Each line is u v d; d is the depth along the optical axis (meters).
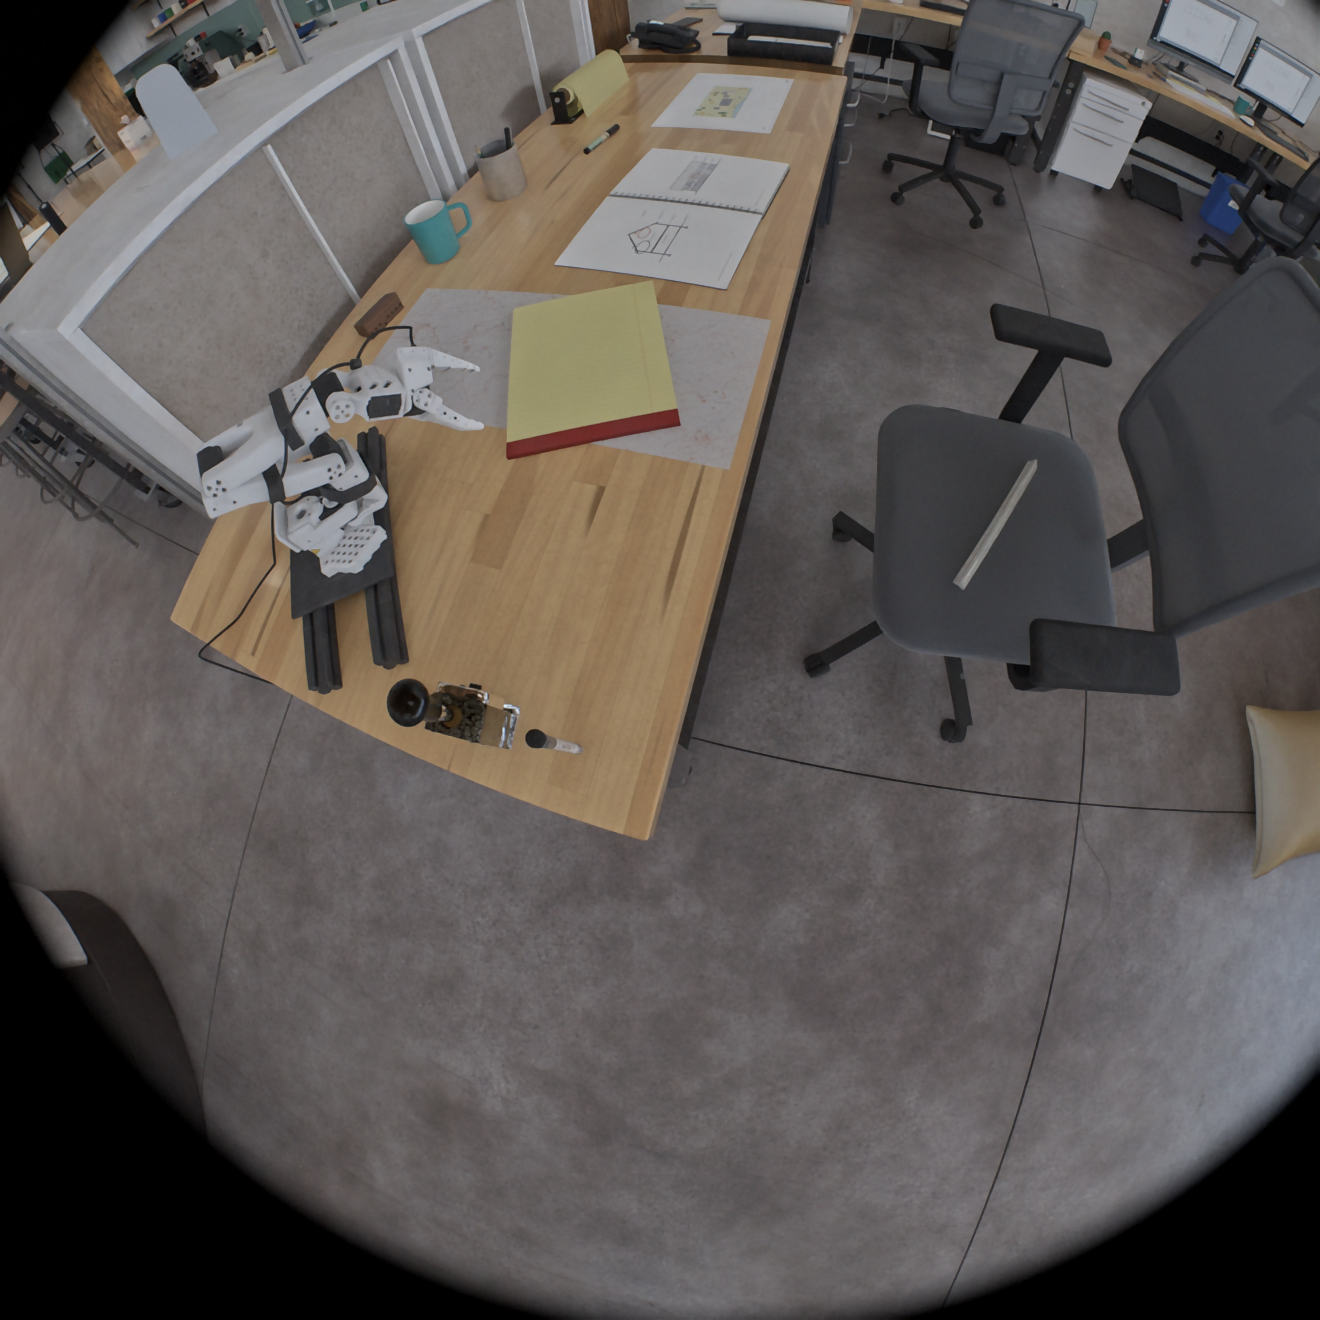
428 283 0.791
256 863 0.991
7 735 1.020
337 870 1.011
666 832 1.094
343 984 0.878
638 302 0.728
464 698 0.422
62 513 1.509
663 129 1.021
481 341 0.714
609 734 0.484
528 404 0.649
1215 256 1.995
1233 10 1.319
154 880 0.913
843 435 1.549
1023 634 0.783
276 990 0.839
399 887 1.008
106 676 1.185
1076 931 0.937
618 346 0.689
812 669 1.210
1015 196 2.242
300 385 0.394
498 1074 0.816
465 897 1.010
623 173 0.924
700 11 1.631
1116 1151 0.632
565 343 0.695
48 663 1.182
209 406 0.592
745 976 0.947
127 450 0.633
